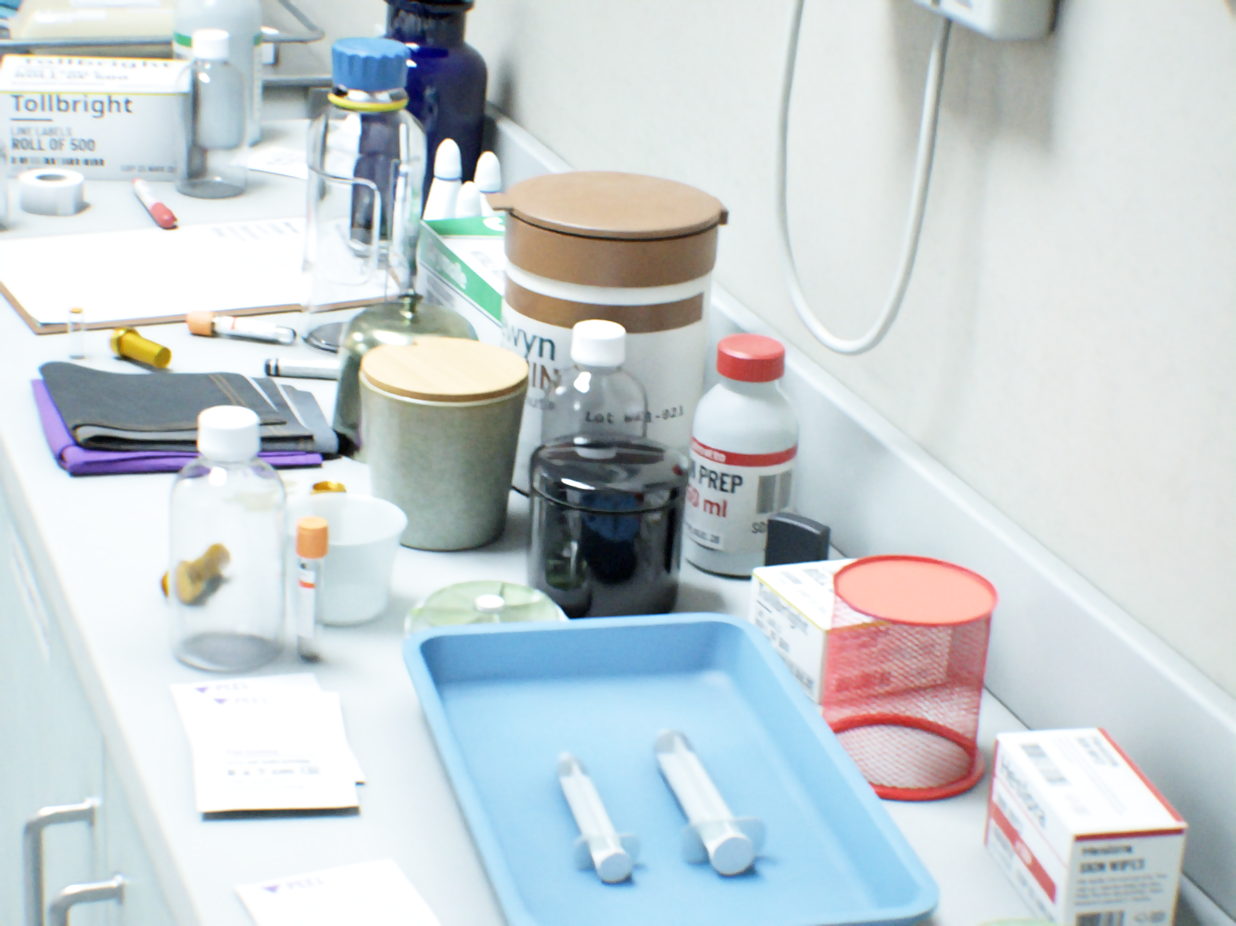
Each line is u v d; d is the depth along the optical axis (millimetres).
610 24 1950
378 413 1538
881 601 1305
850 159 1585
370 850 1234
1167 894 1191
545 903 1192
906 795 1308
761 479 1527
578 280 1579
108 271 2010
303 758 1298
